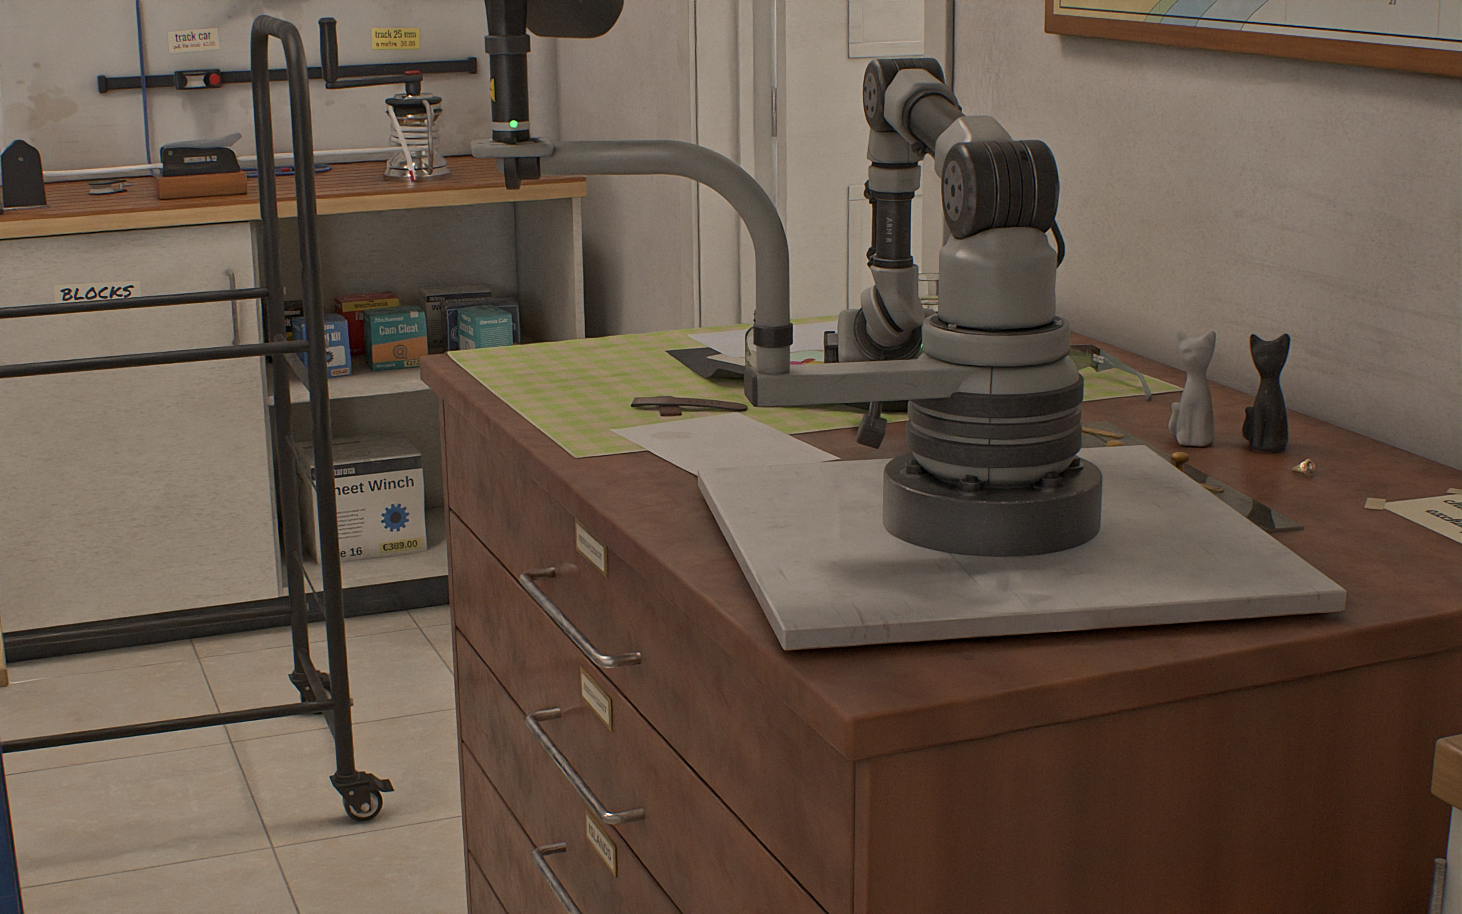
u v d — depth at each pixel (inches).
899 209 71.51
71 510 150.17
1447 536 64.75
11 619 150.61
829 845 55.24
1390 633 57.02
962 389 60.59
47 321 145.97
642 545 65.56
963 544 60.94
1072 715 53.57
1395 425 76.55
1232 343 86.08
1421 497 69.17
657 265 155.59
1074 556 60.72
